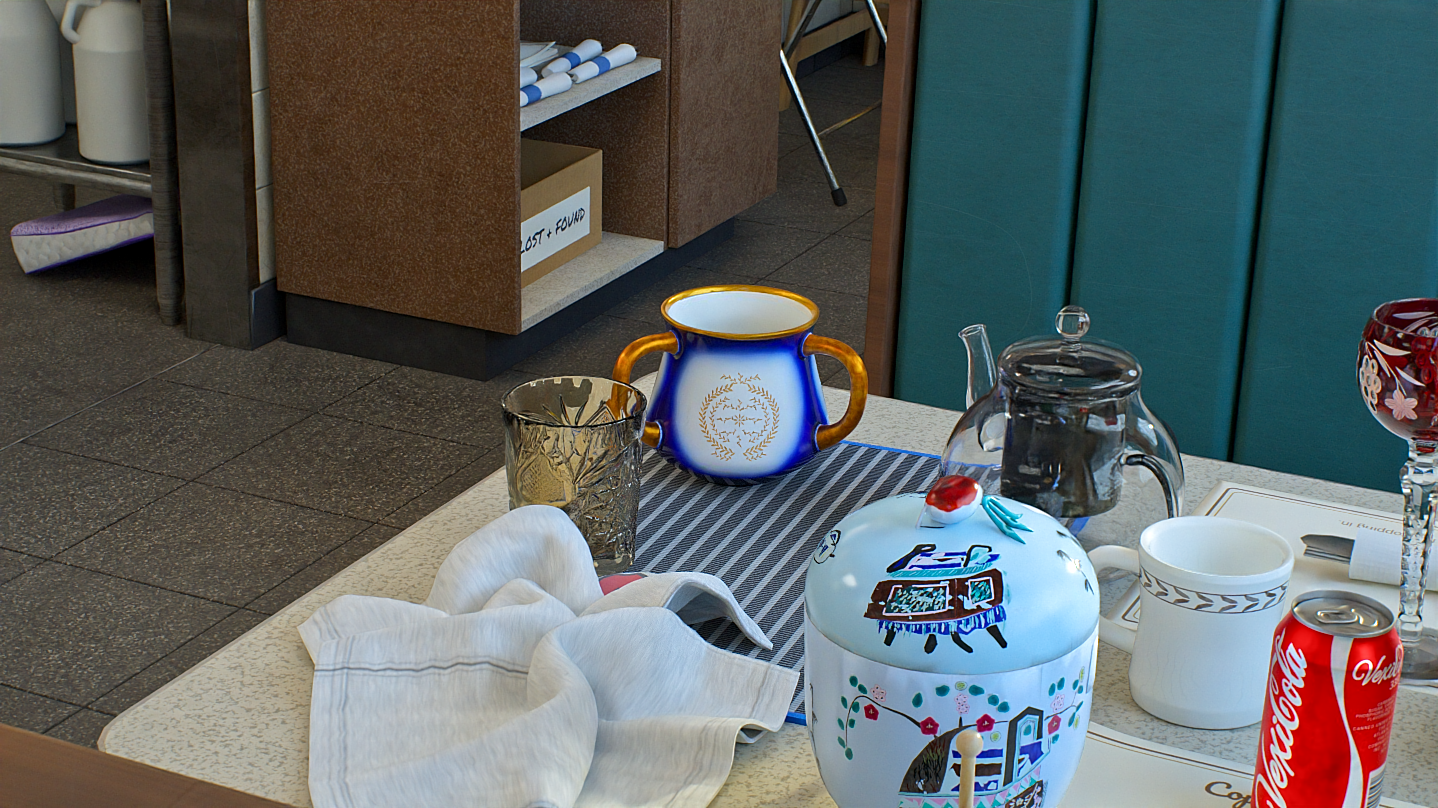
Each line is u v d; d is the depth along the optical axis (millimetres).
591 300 4321
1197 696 1410
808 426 1687
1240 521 1453
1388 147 2089
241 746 1377
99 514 3539
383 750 1366
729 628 1514
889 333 2329
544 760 1307
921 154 2269
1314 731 1268
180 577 3355
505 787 1305
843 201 4979
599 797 1325
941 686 1188
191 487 3633
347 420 3885
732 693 1418
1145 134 2175
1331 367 2156
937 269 2289
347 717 1399
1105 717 1428
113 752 1368
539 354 4173
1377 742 1274
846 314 4390
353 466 3718
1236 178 2151
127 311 4326
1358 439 2161
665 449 1688
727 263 4639
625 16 4289
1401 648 1272
